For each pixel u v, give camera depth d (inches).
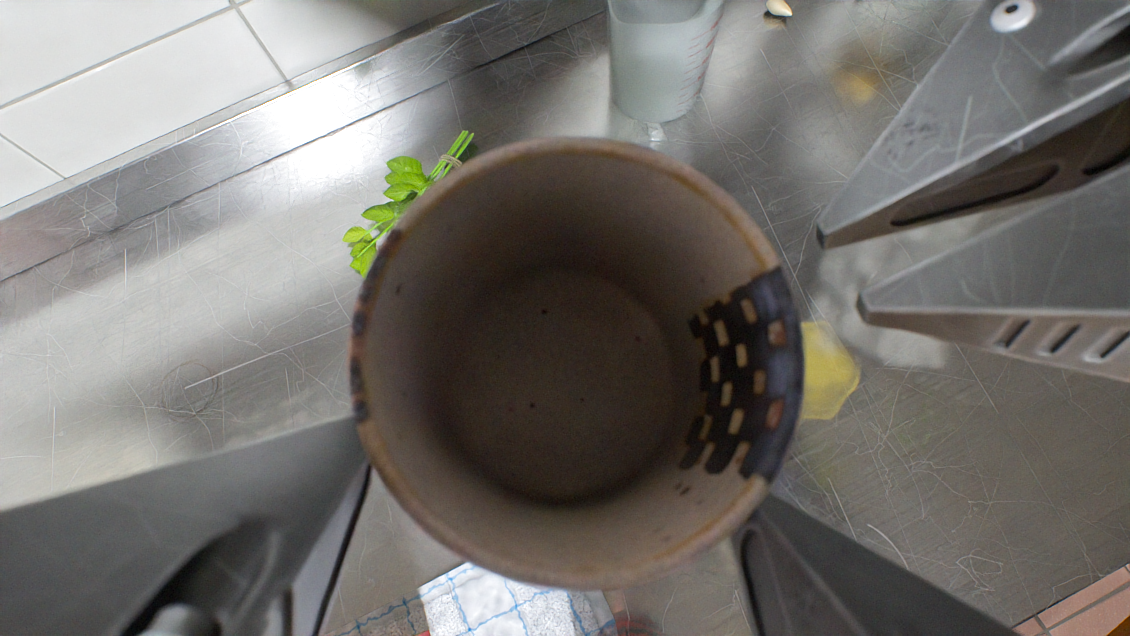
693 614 15.22
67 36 15.91
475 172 3.60
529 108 21.32
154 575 2.15
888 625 2.88
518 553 3.37
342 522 3.11
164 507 2.56
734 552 4.14
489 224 4.32
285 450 3.32
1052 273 3.40
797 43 21.15
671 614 15.27
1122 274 3.21
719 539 3.22
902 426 16.31
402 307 3.95
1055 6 3.86
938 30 20.75
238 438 18.08
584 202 4.32
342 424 3.85
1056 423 15.93
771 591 3.65
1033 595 14.61
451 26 20.11
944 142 4.01
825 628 3.04
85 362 19.52
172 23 16.83
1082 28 3.72
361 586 16.25
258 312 19.53
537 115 21.17
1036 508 15.27
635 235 4.59
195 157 20.11
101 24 16.03
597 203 4.30
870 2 21.47
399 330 3.98
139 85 17.92
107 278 20.59
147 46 17.10
